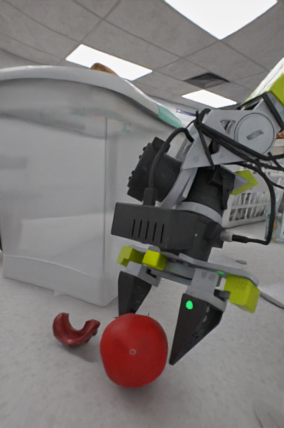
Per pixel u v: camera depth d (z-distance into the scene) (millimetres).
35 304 340
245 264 523
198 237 253
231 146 246
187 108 5753
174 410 196
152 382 220
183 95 4935
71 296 365
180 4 2319
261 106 251
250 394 215
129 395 207
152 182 228
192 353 258
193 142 249
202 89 4530
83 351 255
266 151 249
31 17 2690
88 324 260
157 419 189
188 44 2954
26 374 225
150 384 218
